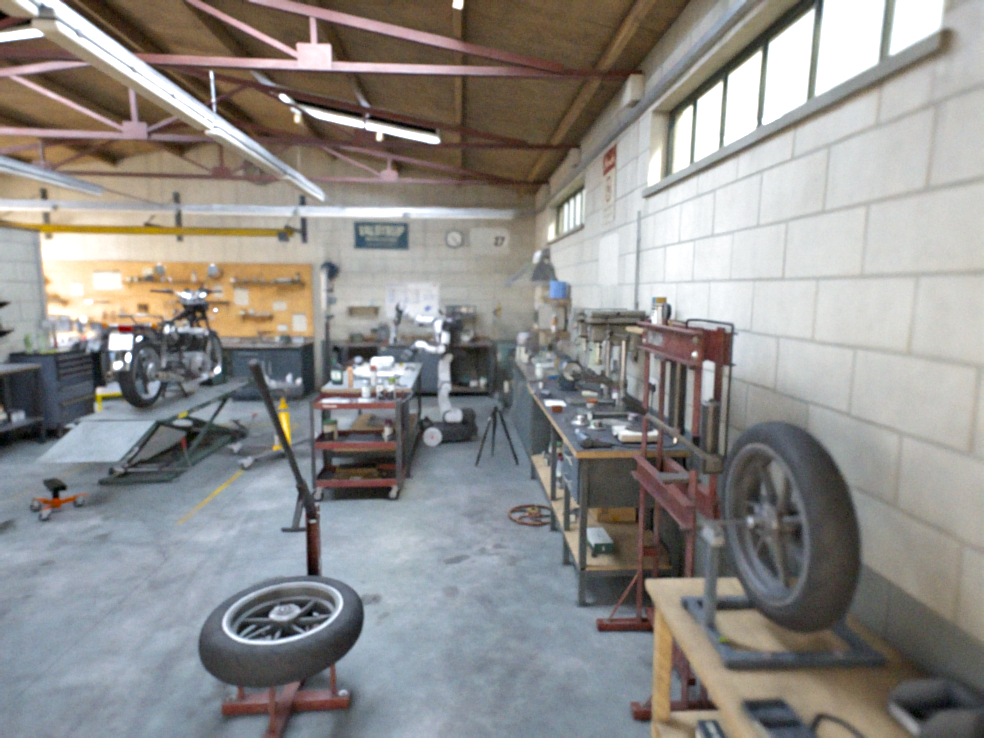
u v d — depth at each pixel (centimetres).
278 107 739.8
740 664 165.4
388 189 966.3
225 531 432.5
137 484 536.2
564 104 526.6
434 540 416.1
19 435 696.2
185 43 569.5
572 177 644.2
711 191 299.7
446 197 973.3
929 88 163.7
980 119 148.3
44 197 939.3
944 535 158.8
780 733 141.8
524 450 647.1
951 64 156.9
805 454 159.6
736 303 272.1
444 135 713.9
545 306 692.6
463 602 334.8
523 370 627.1
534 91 508.7
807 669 165.9
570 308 671.3
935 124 162.0
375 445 483.1
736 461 193.3
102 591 350.0
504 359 832.6
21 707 256.8
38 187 937.7
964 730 141.5
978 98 149.0
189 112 352.7
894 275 175.8
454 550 400.4
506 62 406.2
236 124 792.8
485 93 537.4
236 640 226.7
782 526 174.3
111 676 274.9
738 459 192.0
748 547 193.6
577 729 240.6
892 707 149.3
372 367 541.8
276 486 529.1
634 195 428.7
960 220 153.4
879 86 182.5
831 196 204.2
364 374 592.0
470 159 815.8
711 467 221.4
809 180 216.7
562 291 672.5
